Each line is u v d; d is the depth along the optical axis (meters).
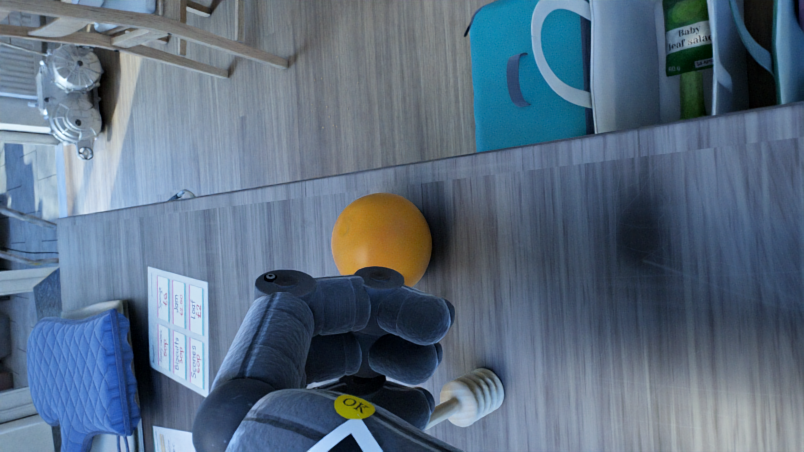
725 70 0.715
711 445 0.189
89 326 0.498
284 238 0.353
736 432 0.183
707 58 0.946
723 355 0.185
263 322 0.122
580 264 0.218
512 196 0.237
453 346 0.263
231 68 2.042
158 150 2.497
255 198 0.374
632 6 0.938
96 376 0.481
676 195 0.192
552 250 0.226
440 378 0.270
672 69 0.989
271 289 0.137
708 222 0.186
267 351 0.111
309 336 0.132
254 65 1.938
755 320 0.178
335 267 0.320
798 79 0.855
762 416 0.178
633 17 0.938
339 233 0.243
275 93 1.860
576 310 0.220
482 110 0.986
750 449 0.181
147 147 2.575
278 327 0.121
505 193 0.240
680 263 0.193
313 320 0.138
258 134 1.942
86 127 2.770
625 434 0.209
